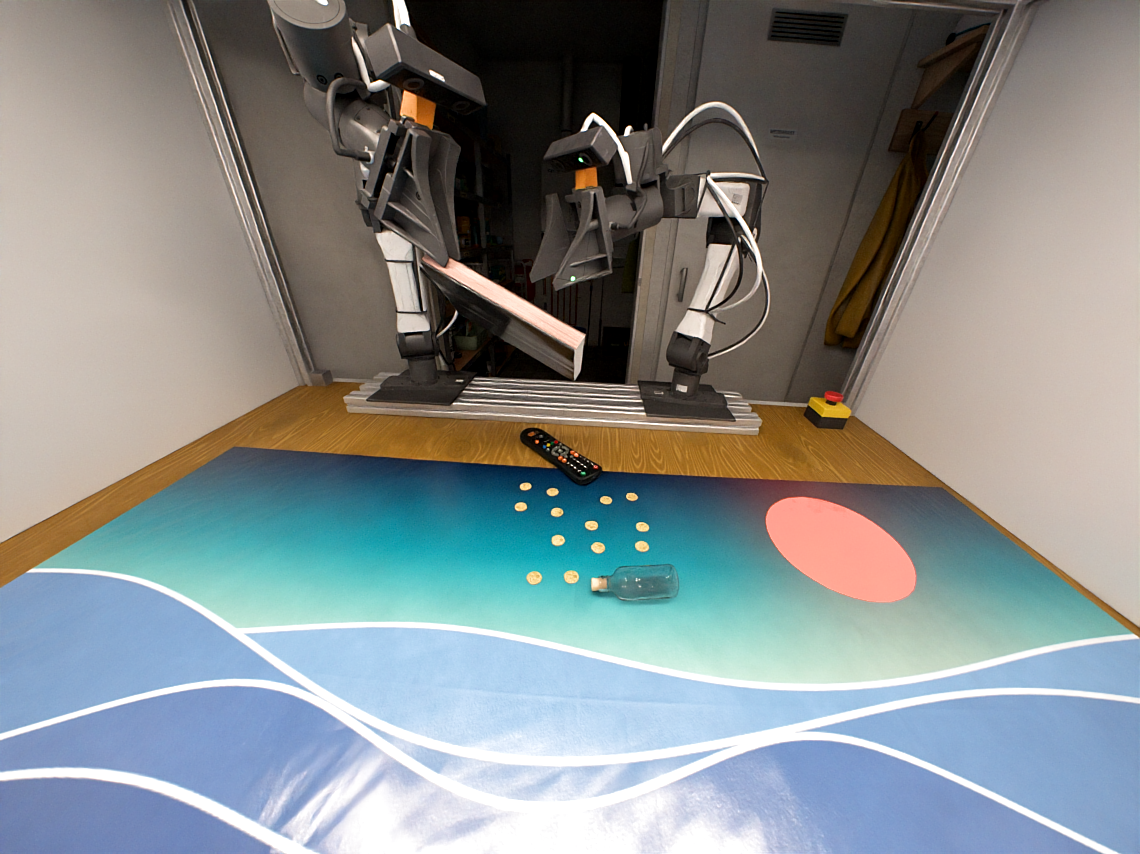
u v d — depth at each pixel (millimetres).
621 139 421
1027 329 518
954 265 637
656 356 1717
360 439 693
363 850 224
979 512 567
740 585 432
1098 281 438
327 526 486
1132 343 405
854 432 808
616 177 462
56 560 405
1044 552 481
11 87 405
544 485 593
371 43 253
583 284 3885
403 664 334
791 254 1439
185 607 367
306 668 324
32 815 223
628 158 432
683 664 347
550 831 238
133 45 517
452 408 772
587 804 252
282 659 329
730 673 339
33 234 435
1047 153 495
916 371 713
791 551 483
